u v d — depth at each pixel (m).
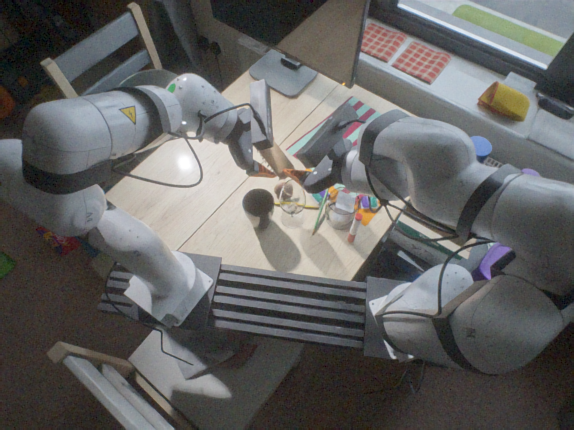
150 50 1.463
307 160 0.558
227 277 0.883
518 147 1.166
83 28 2.474
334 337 0.818
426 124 0.454
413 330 0.472
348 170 0.571
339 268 0.933
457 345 0.393
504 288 0.385
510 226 0.370
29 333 1.599
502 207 0.376
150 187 1.048
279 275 0.883
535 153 1.145
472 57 1.258
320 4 0.920
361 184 0.561
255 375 1.097
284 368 1.105
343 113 0.586
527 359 0.363
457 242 0.999
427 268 0.981
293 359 1.116
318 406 1.458
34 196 0.417
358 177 0.559
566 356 1.532
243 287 0.913
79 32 2.510
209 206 1.018
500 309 0.370
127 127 0.446
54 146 0.384
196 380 1.092
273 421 1.435
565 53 1.090
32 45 2.148
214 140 0.619
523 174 0.392
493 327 0.363
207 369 1.106
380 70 1.261
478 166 0.426
